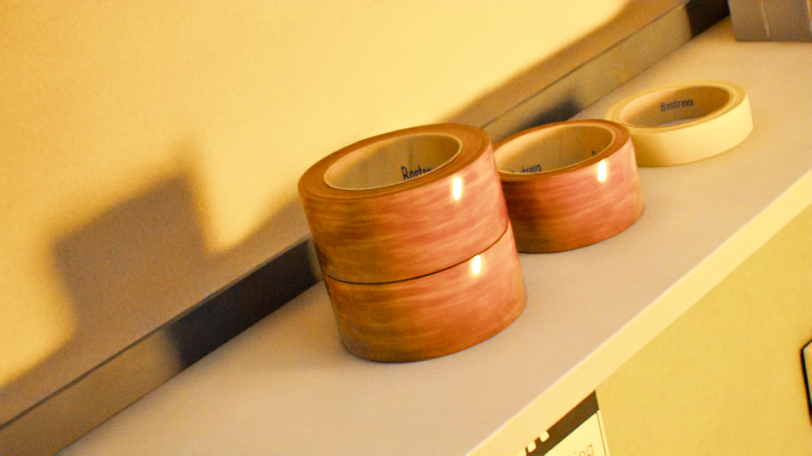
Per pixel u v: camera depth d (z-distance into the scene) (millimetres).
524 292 923
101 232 982
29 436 881
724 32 1297
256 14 1056
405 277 872
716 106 1117
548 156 1045
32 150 942
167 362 946
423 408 840
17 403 948
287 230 1091
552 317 900
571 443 1332
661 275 915
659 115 1135
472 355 882
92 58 967
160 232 1015
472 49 1208
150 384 938
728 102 1074
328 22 1102
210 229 1043
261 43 1061
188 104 1022
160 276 1017
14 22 926
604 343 858
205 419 890
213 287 1049
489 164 887
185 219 1028
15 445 875
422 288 874
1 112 925
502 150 1027
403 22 1153
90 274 979
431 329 883
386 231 863
